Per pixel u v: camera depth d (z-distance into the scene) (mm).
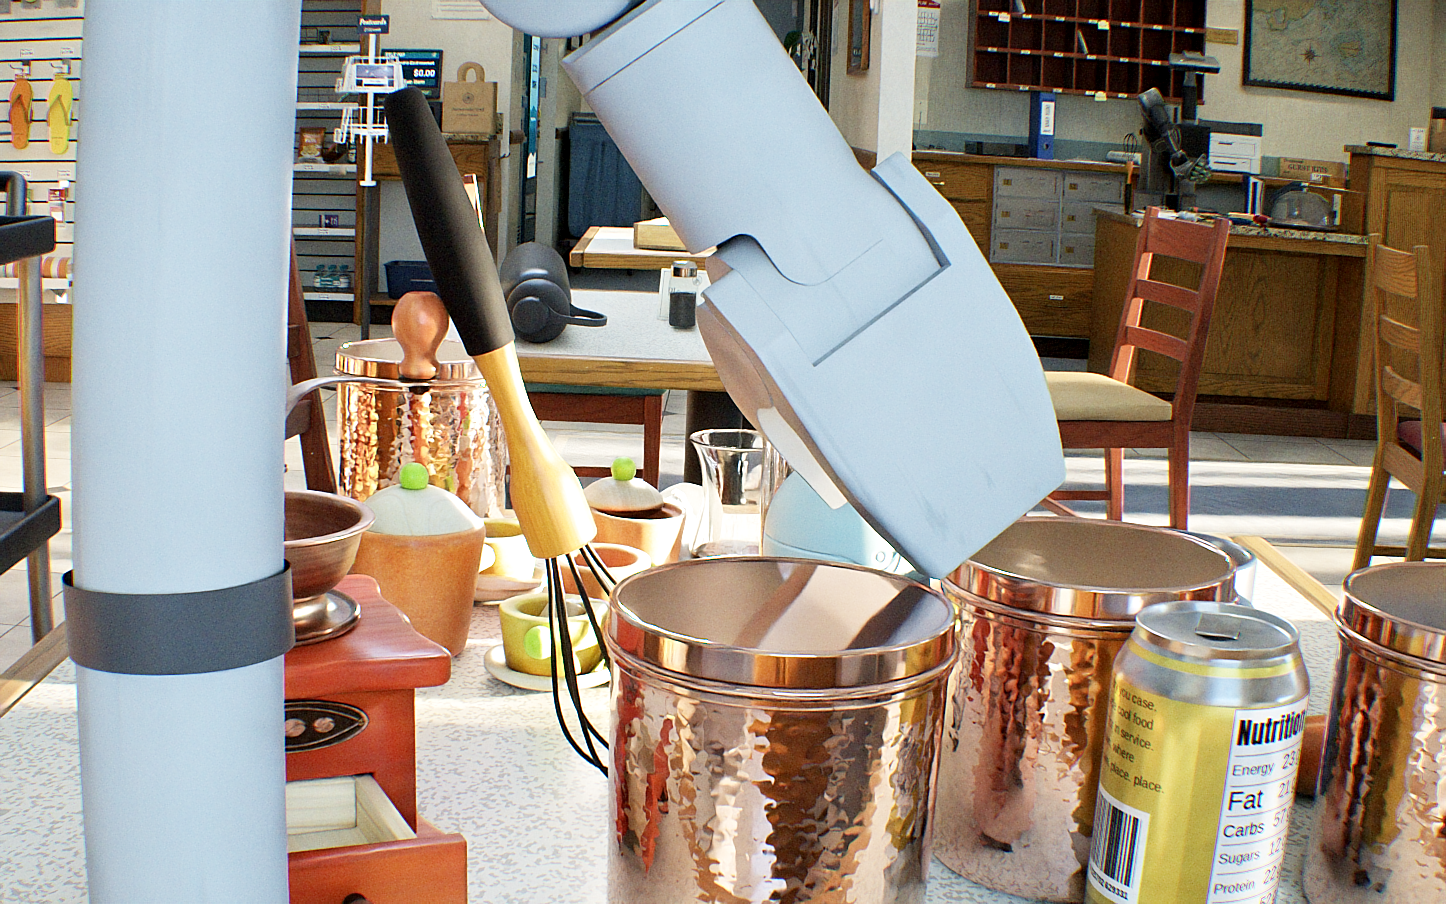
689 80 534
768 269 552
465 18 8179
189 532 323
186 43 308
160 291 314
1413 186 5849
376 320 8121
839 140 559
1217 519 4665
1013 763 598
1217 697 502
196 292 316
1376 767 555
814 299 549
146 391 317
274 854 348
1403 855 547
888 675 505
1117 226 6227
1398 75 8079
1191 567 610
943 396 557
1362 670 562
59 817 633
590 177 10665
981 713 606
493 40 8202
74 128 5990
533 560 971
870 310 554
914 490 559
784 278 550
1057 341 7901
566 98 10958
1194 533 762
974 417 560
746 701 499
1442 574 608
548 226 10511
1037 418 568
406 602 831
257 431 330
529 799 687
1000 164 7656
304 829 596
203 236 315
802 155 545
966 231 554
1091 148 8192
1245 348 6276
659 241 3466
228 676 331
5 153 6013
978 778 610
